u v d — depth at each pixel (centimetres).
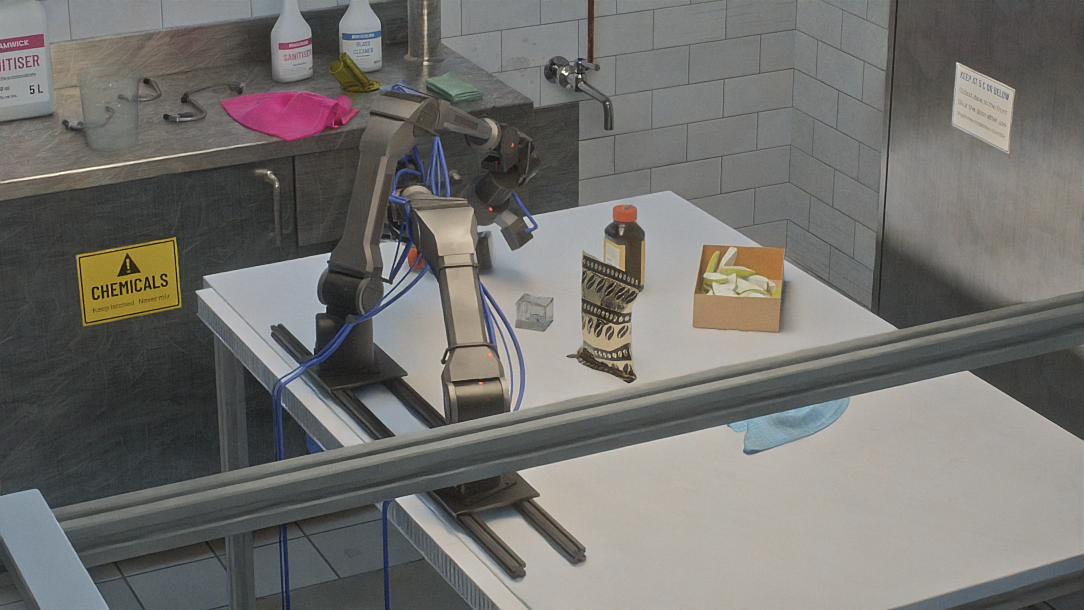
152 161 430.3
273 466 142.1
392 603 406.9
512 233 369.4
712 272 375.6
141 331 442.5
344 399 332.5
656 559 291.8
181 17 480.2
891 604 281.0
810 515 302.7
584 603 281.5
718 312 359.5
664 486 310.6
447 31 509.1
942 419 329.9
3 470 439.5
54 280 430.9
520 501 302.3
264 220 446.2
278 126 446.4
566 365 348.1
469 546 295.2
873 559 291.6
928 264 372.4
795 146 559.4
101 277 434.9
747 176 558.9
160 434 451.9
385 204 336.8
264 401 459.8
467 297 305.3
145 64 477.6
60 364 437.3
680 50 538.0
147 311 441.6
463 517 298.5
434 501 306.8
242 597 401.8
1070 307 165.3
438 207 316.3
